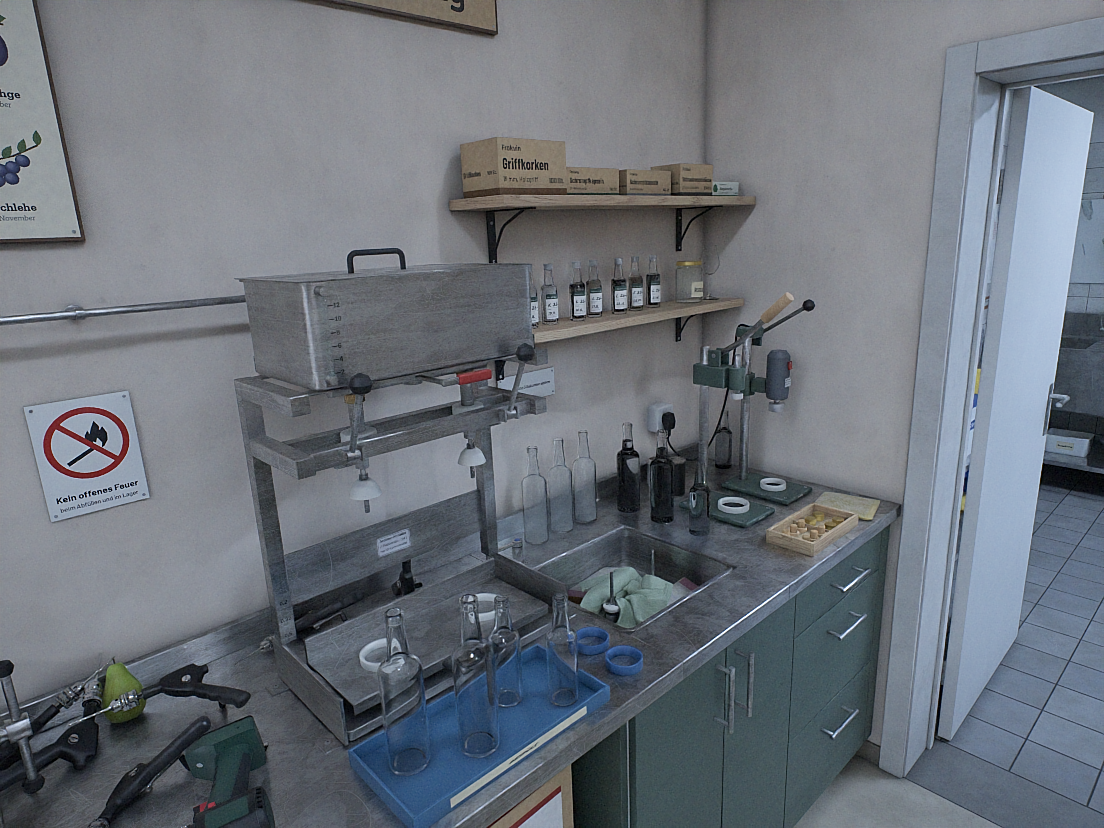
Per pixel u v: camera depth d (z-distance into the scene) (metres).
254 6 1.269
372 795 1.036
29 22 1.047
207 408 1.323
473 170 1.559
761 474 2.292
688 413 2.416
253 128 1.300
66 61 1.096
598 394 2.080
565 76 1.798
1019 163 1.859
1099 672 2.642
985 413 2.040
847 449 2.101
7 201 1.062
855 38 1.852
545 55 1.743
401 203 1.534
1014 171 1.870
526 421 1.896
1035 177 1.969
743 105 2.119
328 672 1.254
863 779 2.184
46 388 1.145
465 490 1.787
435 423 1.221
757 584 1.595
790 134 2.032
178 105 1.211
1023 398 2.289
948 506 2.048
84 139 1.127
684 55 2.104
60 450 1.168
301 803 1.026
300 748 1.138
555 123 1.800
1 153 1.049
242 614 1.434
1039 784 2.137
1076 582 3.287
